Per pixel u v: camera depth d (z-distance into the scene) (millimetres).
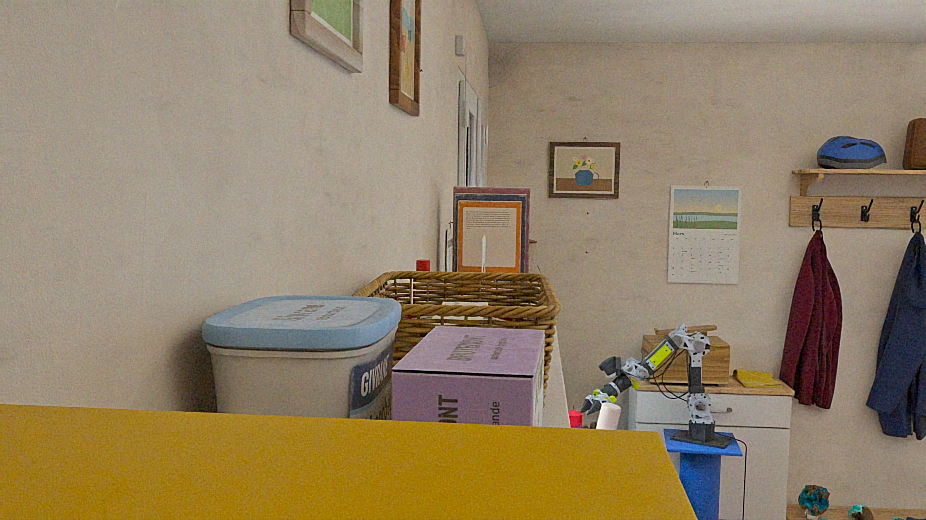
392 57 1195
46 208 364
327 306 576
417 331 793
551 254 3685
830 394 3578
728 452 3095
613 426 2996
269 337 476
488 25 3250
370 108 1068
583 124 3624
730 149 3581
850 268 3583
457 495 186
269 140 667
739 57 3544
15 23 340
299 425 238
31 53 351
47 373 368
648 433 234
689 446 3161
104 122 412
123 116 430
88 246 399
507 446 221
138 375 453
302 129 760
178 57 495
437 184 1817
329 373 482
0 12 330
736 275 3619
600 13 2997
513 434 232
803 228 3585
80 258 392
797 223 3565
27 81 349
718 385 3440
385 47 1164
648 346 3484
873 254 3570
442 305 789
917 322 3443
